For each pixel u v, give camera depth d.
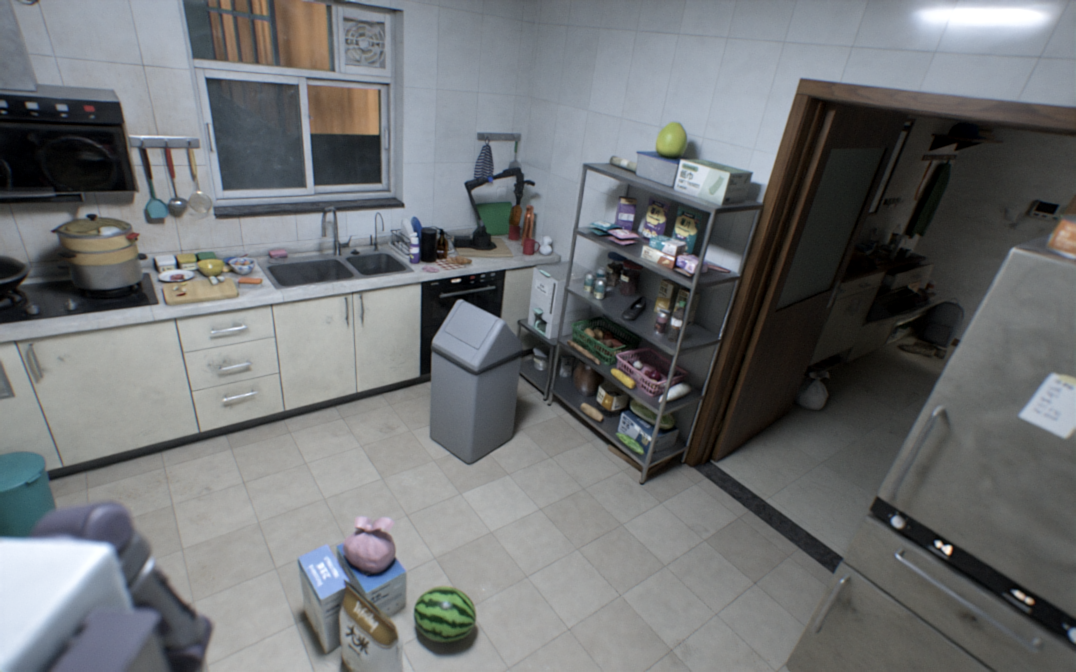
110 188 2.533
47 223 2.581
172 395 2.700
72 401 2.455
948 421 1.533
